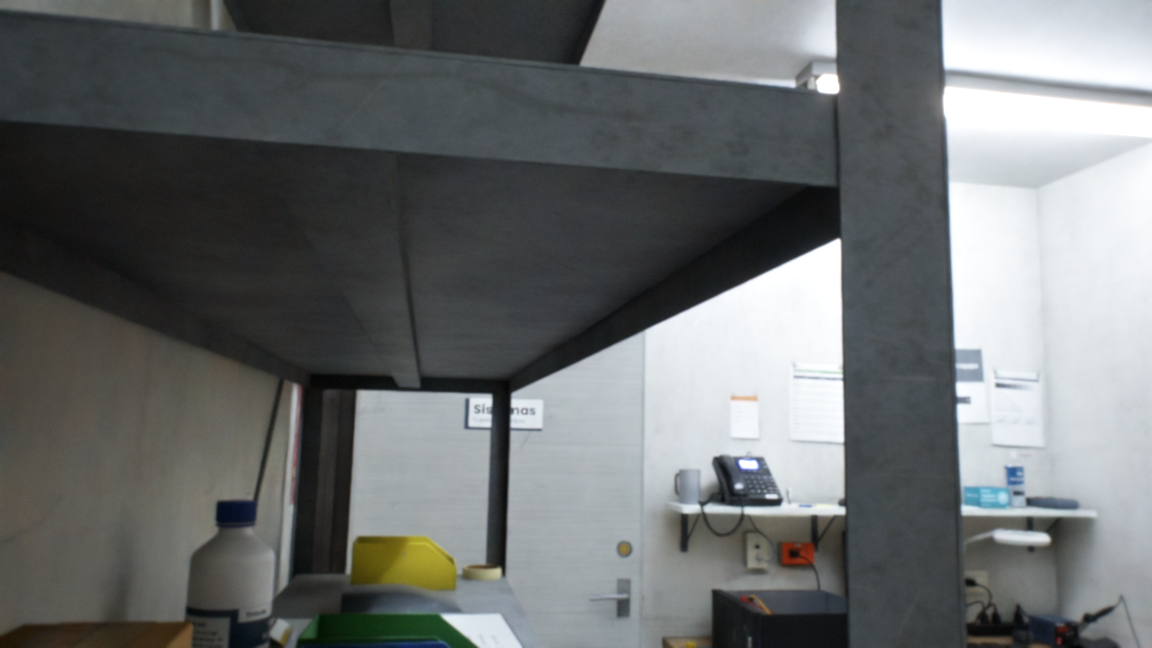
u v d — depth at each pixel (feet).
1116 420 9.602
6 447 1.662
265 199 1.279
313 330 2.929
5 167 1.149
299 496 5.028
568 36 3.127
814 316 10.294
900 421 0.808
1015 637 9.514
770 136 0.833
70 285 1.678
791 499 9.940
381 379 5.192
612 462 9.098
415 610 3.959
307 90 0.759
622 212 1.306
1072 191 10.431
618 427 9.157
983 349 10.635
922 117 0.856
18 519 1.725
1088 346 10.061
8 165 1.140
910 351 0.820
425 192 1.222
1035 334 10.792
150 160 1.105
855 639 0.772
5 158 1.110
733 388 9.994
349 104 0.764
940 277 0.836
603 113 0.805
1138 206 9.438
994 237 10.872
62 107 0.720
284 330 2.948
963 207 10.850
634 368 9.268
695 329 10.007
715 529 9.734
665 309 1.818
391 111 0.770
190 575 2.396
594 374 9.197
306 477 5.049
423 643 2.397
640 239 1.480
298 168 0.909
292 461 5.237
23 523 1.748
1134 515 9.298
